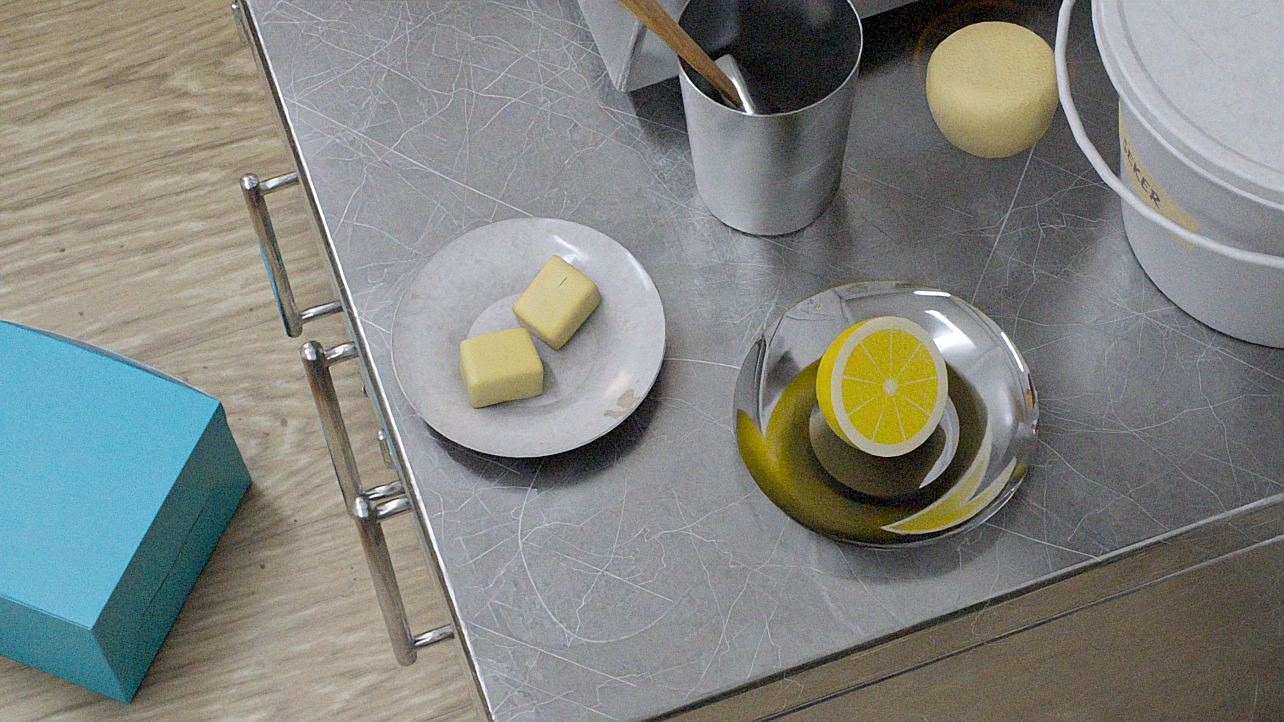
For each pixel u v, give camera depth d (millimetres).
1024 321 1129
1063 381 1113
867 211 1161
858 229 1156
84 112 2199
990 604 1065
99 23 2247
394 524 1990
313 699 1918
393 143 1188
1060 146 1175
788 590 1067
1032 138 1148
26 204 2153
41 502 1864
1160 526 1076
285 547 1983
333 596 1961
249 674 1930
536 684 1049
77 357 1925
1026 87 1135
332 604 1957
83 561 1839
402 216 1168
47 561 1840
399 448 1109
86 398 1907
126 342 2081
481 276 1138
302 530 1990
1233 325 1110
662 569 1074
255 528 1992
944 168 1171
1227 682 1247
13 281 2115
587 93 1199
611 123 1190
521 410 1108
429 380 1108
